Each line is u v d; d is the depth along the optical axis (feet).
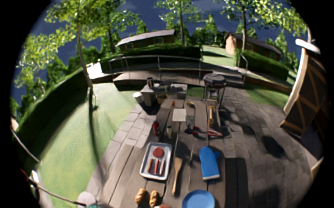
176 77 12.249
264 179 2.643
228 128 5.887
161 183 1.928
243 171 2.476
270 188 2.046
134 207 1.402
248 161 3.830
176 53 16.354
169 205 1.478
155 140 2.961
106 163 4.490
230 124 6.125
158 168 2.238
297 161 1.965
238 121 6.220
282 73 10.949
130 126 6.803
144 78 11.960
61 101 11.099
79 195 2.331
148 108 8.306
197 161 2.310
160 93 7.305
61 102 11.117
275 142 4.037
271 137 4.448
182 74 13.195
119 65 19.730
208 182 1.822
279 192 1.484
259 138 4.723
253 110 6.897
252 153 4.110
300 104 2.623
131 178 2.016
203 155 2.353
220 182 1.748
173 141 2.888
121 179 2.719
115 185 2.500
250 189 2.598
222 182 1.735
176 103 4.373
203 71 12.561
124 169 3.051
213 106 3.974
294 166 1.917
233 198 1.828
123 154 3.573
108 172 4.065
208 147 2.521
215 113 3.664
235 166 2.726
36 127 5.194
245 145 4.645
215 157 2.247
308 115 2.059
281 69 10.659
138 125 6.845
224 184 1.680
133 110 8.256
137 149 3.769
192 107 4.070
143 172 2.152
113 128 6.726
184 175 2.054
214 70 12.398
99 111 8.590
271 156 3.458
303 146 2.281
